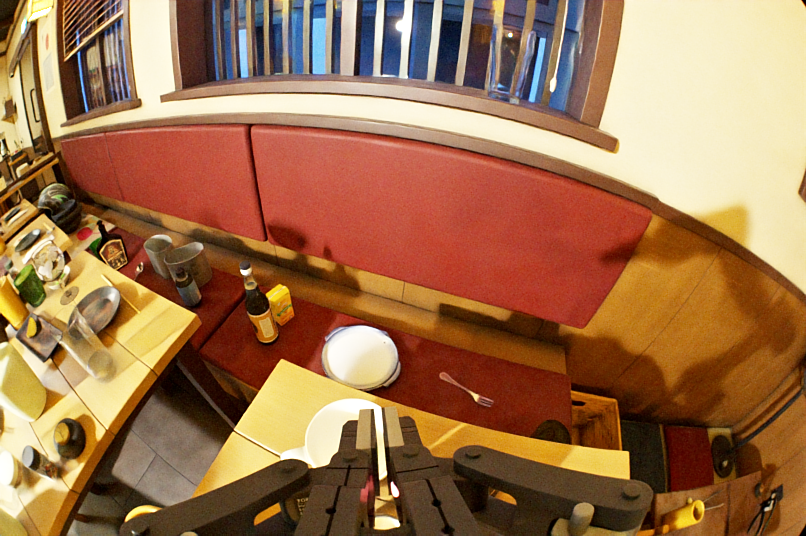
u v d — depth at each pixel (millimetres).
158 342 435
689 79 305
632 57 351
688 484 590
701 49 246
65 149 1166
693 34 238
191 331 486
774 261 346
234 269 1036
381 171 659
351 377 698
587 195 521
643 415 916
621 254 558
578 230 572
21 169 940
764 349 470
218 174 830
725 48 201
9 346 217
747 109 241
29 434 208
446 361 756
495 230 650
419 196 666
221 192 873
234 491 58
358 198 724
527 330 859
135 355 405
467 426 376
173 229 1209
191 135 769
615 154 485
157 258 850
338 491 57
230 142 741
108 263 870
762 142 249
